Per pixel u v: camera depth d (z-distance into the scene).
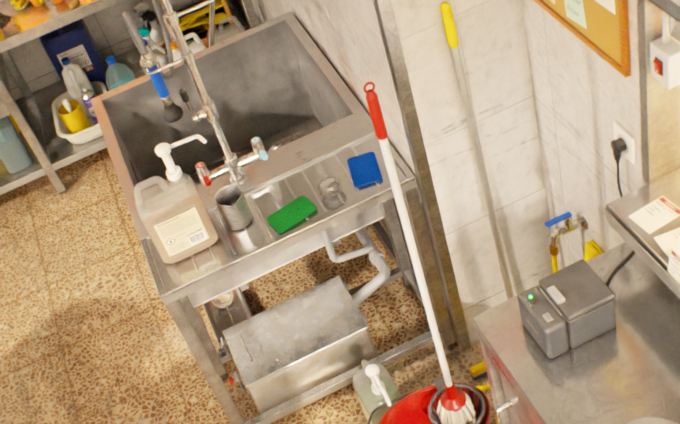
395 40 2.576
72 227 4.501
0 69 4.489
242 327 3.452
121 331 3.951
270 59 3.800
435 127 2.808
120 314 4.022
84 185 4.706
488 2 2.619
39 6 4.266
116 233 4.394
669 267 2.166
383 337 3.603
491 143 2.929
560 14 2.436
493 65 2.754
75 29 4.705
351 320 3.353
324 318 3.389
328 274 3.897
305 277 3.916
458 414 2.934
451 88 2.745
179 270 2.892
